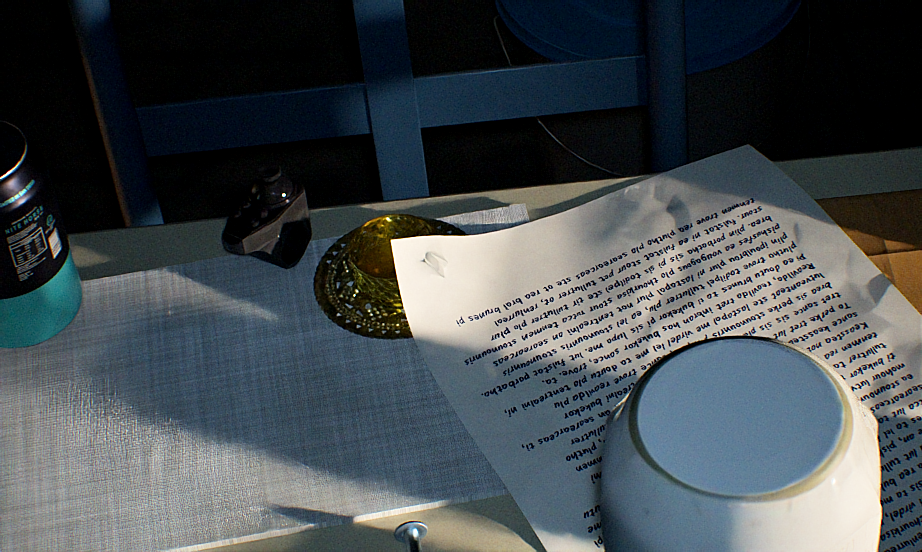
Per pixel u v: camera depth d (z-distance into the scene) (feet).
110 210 7.342
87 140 7.606
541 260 3.484
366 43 4.409
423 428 3.260
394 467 3.212
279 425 3.289
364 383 3.334
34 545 3.165
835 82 7.483
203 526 3.164
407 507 3.158
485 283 3.448
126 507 3.201
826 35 7.663
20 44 8.025
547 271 3.466
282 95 4.497
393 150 4.608
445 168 7.343
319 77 7.735
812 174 3.591
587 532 3.108
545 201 3.600
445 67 7.713
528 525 3.131
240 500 3.193
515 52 7.739
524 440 3.224
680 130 4.579
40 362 3.423
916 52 7.560
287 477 3.216
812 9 7.771
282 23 7.970
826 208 3.513
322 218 3.617
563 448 3.206
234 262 3.543
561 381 3.300
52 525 3.189
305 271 3.515
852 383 3.245
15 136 3.296
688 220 3.516
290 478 3.214
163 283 3.524
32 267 3.321
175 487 3.220
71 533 3.175
